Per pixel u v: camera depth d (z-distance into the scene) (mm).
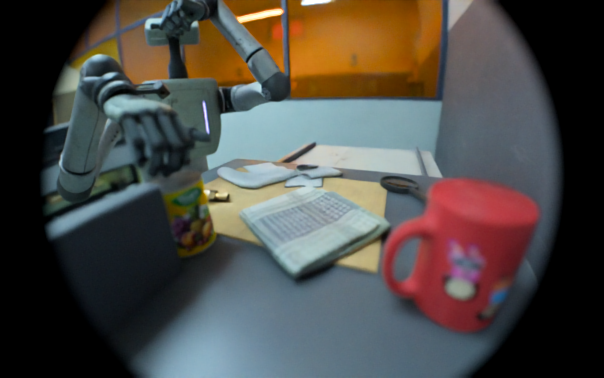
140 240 224
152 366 165
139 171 4158
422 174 767
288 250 283
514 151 512
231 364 175
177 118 301
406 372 163
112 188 2394
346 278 268
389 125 1685
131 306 215
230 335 201
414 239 333
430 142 1614
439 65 1440
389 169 850
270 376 167
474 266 168
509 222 149
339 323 212
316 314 223
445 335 189
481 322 182
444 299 192
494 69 646
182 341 193
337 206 385
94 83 293
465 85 971
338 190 501
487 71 707
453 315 189
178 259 274
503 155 573
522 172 466
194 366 171
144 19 2216
